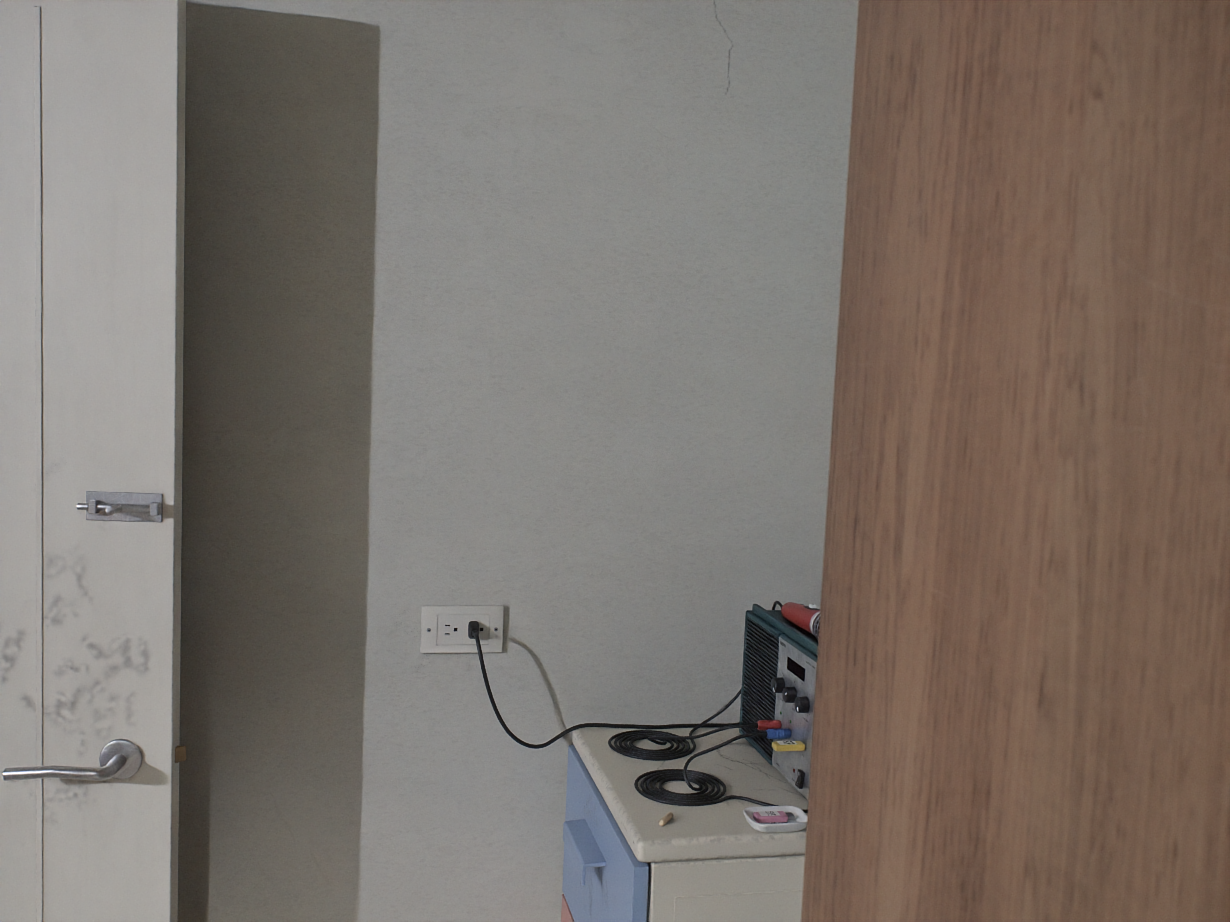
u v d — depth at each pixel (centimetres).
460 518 175.1
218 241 164.0
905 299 51.9
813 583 188.1
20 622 148.5
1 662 148.8
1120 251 37.5
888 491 53.1
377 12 165.2
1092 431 38.7
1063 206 40.6
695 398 180.8
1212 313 33.5
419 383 171.8
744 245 179.9
